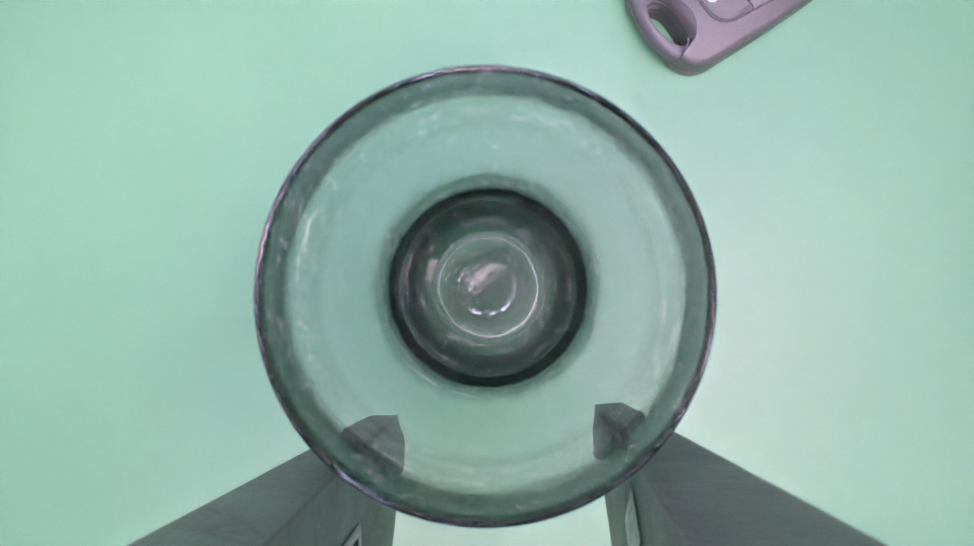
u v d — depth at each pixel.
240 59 0.267
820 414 0.262
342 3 0.266
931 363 0.262
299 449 0.266
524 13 0.265
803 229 0.263
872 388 0.262
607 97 0.264
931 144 0.262
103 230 0.267
